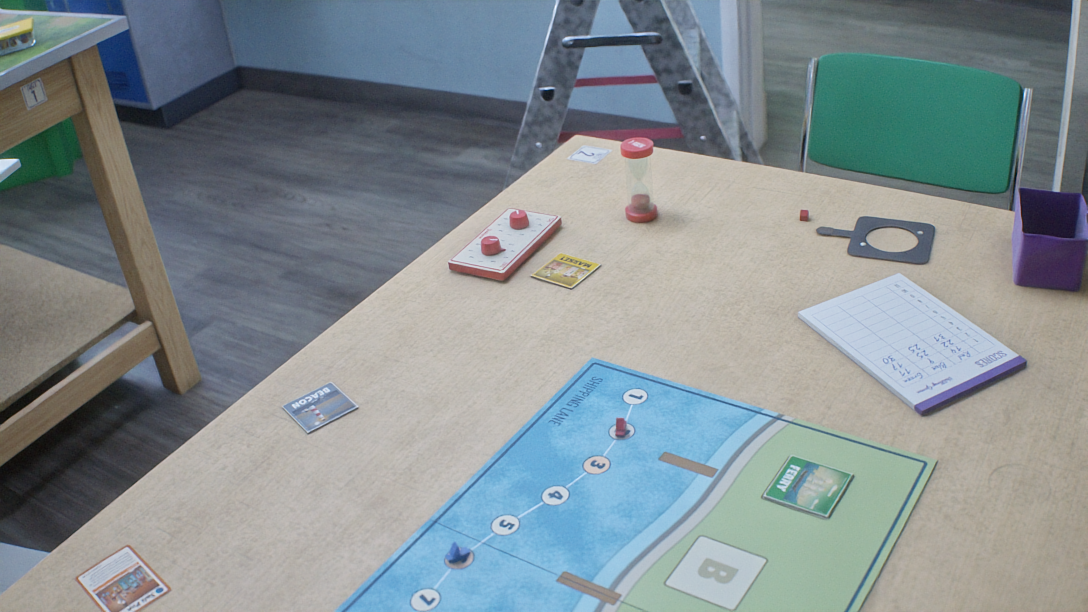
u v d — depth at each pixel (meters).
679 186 1.471
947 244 1.269
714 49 3.027
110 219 2.250
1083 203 1.188
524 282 1.303
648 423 1.049
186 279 2.957
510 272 1.313
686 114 2.416
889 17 4.172
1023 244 1.146
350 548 0.950
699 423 1.040
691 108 2.407
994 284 1.185
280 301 2.796
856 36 4.013
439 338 1.221
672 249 1.330
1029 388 1.023
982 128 1.654
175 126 3.995
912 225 1.310
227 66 4.156
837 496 0.928
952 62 3.709
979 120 1.654
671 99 2.401
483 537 0.941
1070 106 1.634
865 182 2.998
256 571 0.935
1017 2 4.182
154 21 3.802
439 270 1.350
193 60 4.003
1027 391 1.019
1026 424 0.979
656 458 1.005
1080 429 0.961
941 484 0.928
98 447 2.340
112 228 2.264
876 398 1.042
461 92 3.640
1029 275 1.165
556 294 1.272
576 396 1.099
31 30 1.961
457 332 1.227
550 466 1.012
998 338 1.099
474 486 1.000
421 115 3.771
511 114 3.564
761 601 0.842
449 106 3.697
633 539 0.919
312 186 3.376
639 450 1.017
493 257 1.330
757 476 0.967
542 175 1.546
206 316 2.774
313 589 0.910
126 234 2.246
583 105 3.388
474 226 1.438
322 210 3.222
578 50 2.368
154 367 2.595
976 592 0.817
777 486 0.949
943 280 1.204
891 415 1.018
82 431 2.398
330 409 1.125
